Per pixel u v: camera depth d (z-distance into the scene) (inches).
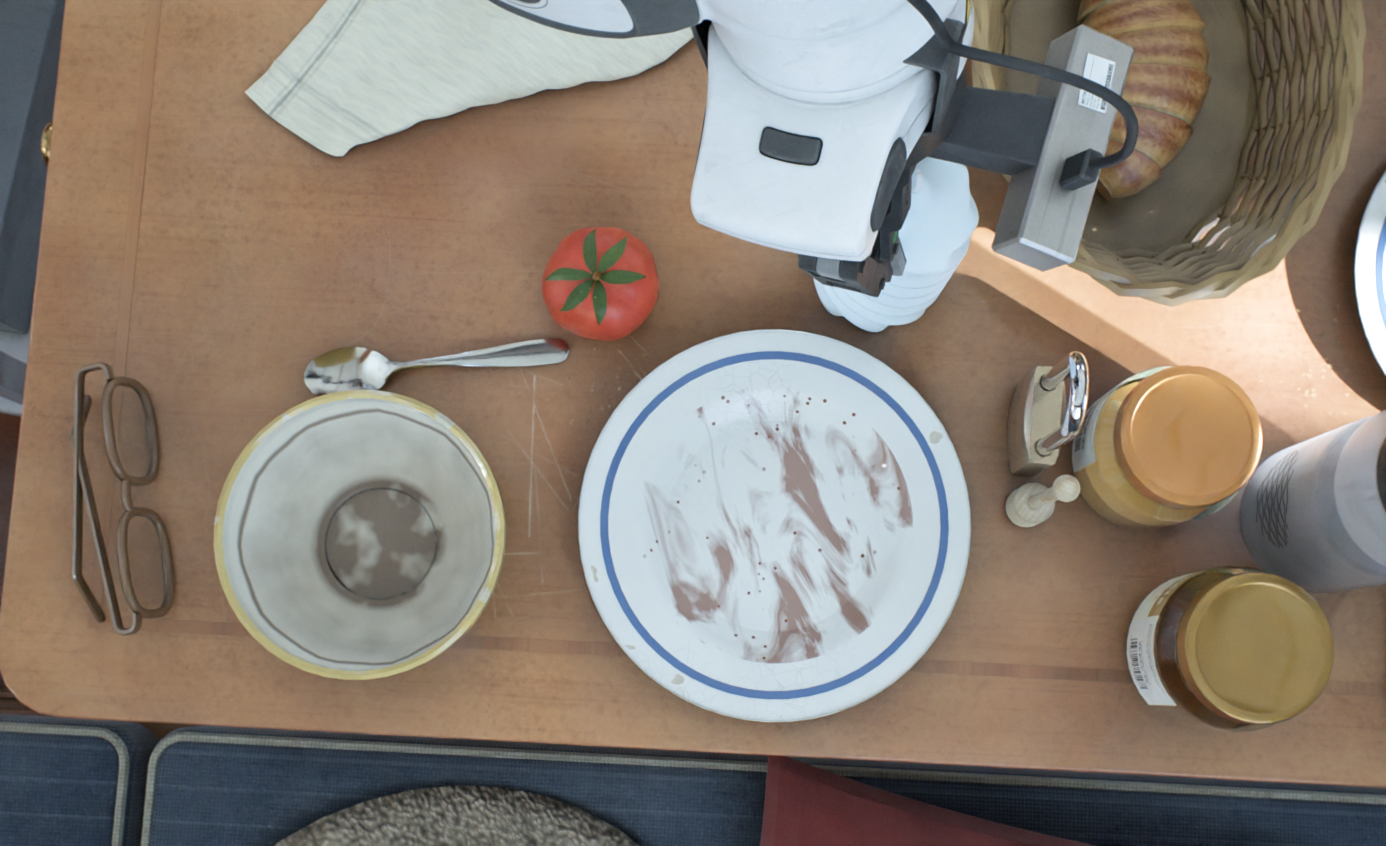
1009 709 36.99
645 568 36.78
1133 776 48.67
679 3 23.02
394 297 38.15
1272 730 36.96
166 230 38.33
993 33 37.22
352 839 46.89
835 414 37.34
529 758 48.00
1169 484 33.77
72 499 37.50
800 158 24.97
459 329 38.06
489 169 38.56
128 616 37.16
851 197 24.88
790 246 25.36
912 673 37.08
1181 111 36.83
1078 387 32.68
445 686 36.99
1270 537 35.13
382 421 36.01
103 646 37.07
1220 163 38.46
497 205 38.44
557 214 38.42
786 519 37.30
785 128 25.07
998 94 28.38
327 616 36.28
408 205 38.43
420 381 37.89
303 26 38.99
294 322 38.06
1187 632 33.13
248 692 36.95
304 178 38.50
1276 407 37.91
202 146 38.59
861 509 37.34
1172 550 37.47
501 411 37.81
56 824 47.46
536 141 38.65
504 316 38.10
